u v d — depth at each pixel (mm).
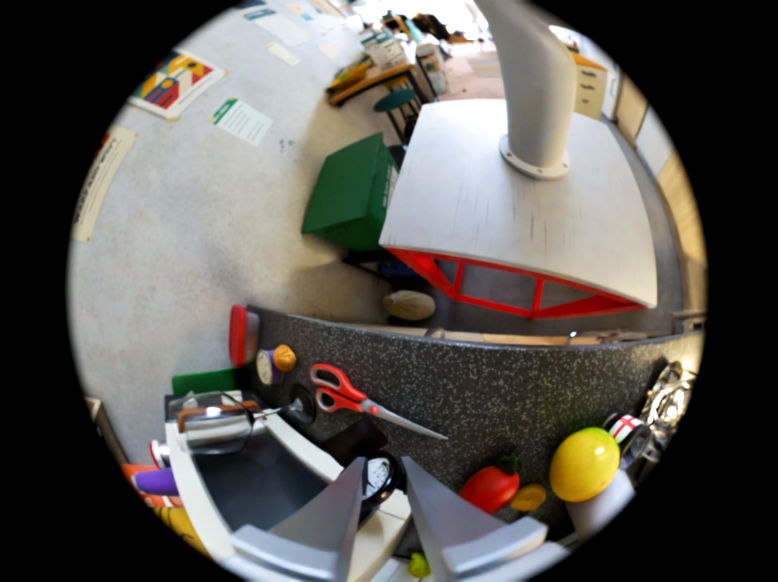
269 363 283
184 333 261
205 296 322
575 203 144
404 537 119
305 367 274
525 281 854
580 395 95
